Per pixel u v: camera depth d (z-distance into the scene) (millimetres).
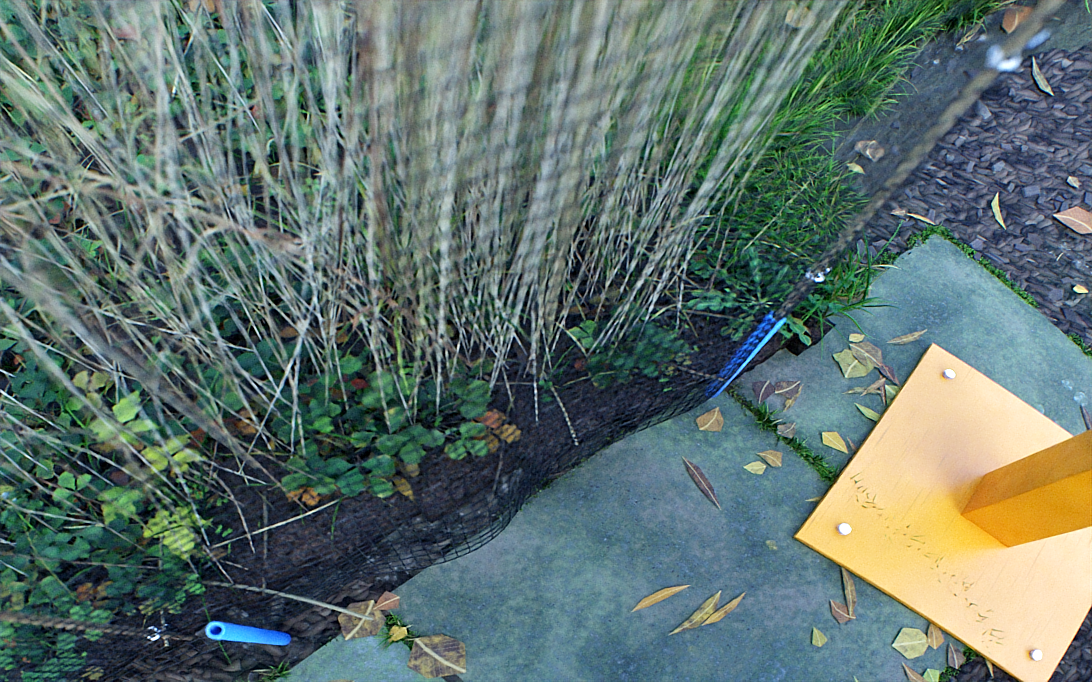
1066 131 1047
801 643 957
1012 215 1030
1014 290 1010
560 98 367
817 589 964
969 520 954
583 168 320
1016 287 1012
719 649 959
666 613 965
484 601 971
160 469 836
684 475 984
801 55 285
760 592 965
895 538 956
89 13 153
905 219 1028
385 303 880
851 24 1070
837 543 957
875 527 958
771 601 964
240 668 971
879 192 508
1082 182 1035
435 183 520
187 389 944
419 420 943
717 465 985
